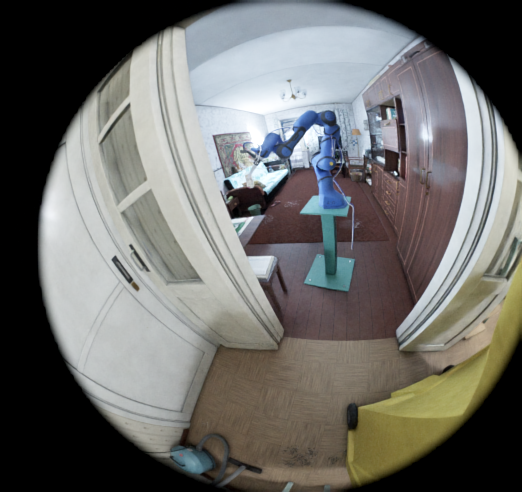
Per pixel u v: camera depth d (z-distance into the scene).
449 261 0.430
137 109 0.168
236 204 2.999
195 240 0.458
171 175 0.330
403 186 1.367
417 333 0.630
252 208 3.086
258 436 0.490
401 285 1.268
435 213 0.707
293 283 1.623
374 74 1.308
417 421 0.077
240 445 0.404
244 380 0.895
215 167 2.807
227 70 1.063
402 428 0.100
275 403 0.726
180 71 0.187
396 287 1.271
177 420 0.418
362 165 3.882
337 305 1.312
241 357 1.064
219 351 1.118
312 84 2.199
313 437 0.458
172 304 0.785
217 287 0.598
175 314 0.802
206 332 0.949
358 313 1.194
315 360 0.966
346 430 0.453
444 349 0.595
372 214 2.365
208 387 0.827
